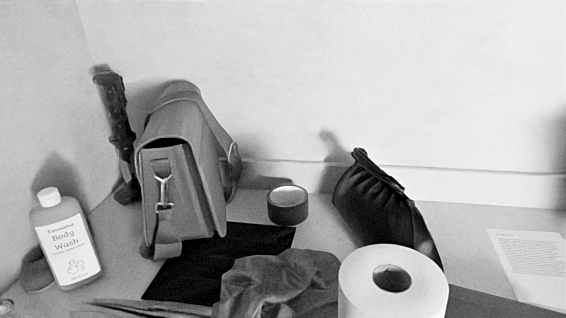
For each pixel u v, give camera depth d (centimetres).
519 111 85.9
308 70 91.3
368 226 79.9
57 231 72.4
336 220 94.1
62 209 71.7
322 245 86.4
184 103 81.5
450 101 88.0
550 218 90.3
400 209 73.5
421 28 82.1
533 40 78.9
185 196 75.2
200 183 75.4
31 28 83.2
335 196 96.3
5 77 77.9
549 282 73.5
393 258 49.0
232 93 98.1
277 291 73.8
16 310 74.8
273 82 94.5
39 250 88.2
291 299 73.3
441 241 85.4
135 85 102.8
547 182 90.2
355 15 83.6
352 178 88.5
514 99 85.0
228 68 95.2
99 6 94.5
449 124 90.5
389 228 74.2
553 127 86.0
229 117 101.5
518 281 74.2
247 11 87.9
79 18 96.6
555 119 85.2
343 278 46.5
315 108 95.4
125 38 97.1
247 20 88.8
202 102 89.5
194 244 89.0
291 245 87.0
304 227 92.4
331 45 87.6
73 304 75.4
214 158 93.8
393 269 48.2
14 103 80.1
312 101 94.7
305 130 98.8
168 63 97.8
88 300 76.1
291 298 69.3
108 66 101.7
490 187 93.7
